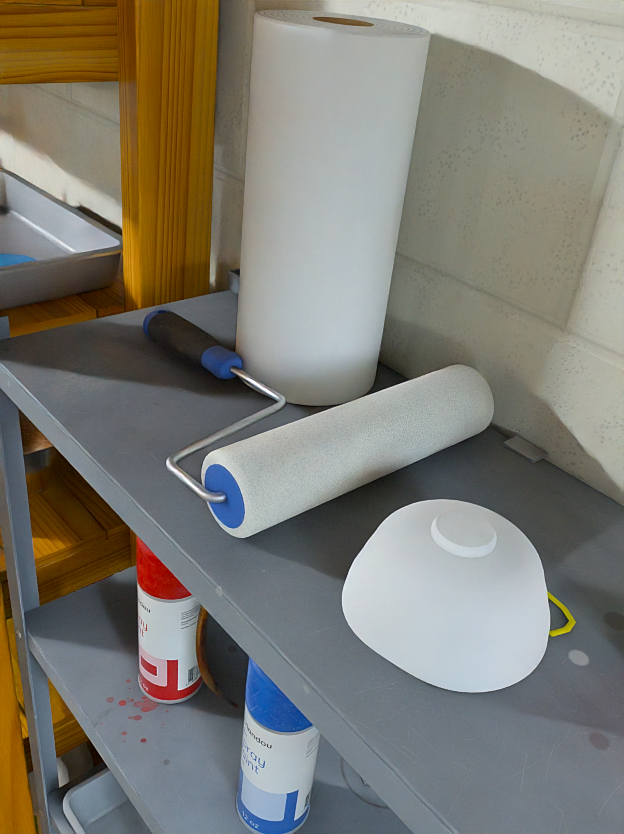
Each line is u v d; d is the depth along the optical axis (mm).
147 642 751
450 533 431
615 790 379
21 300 842
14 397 661
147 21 713
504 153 583
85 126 1065
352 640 443
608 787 380
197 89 776
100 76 748
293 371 639
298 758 629
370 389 689
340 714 402
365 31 519
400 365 728
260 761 634
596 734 405
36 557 971
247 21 760
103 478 559
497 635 411
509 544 439
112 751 736
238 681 818
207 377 679
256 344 645
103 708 775
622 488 585
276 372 645
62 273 858
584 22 515
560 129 544
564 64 529
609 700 425
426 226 659
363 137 545
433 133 627
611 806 371
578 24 518
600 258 548
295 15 565
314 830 691
